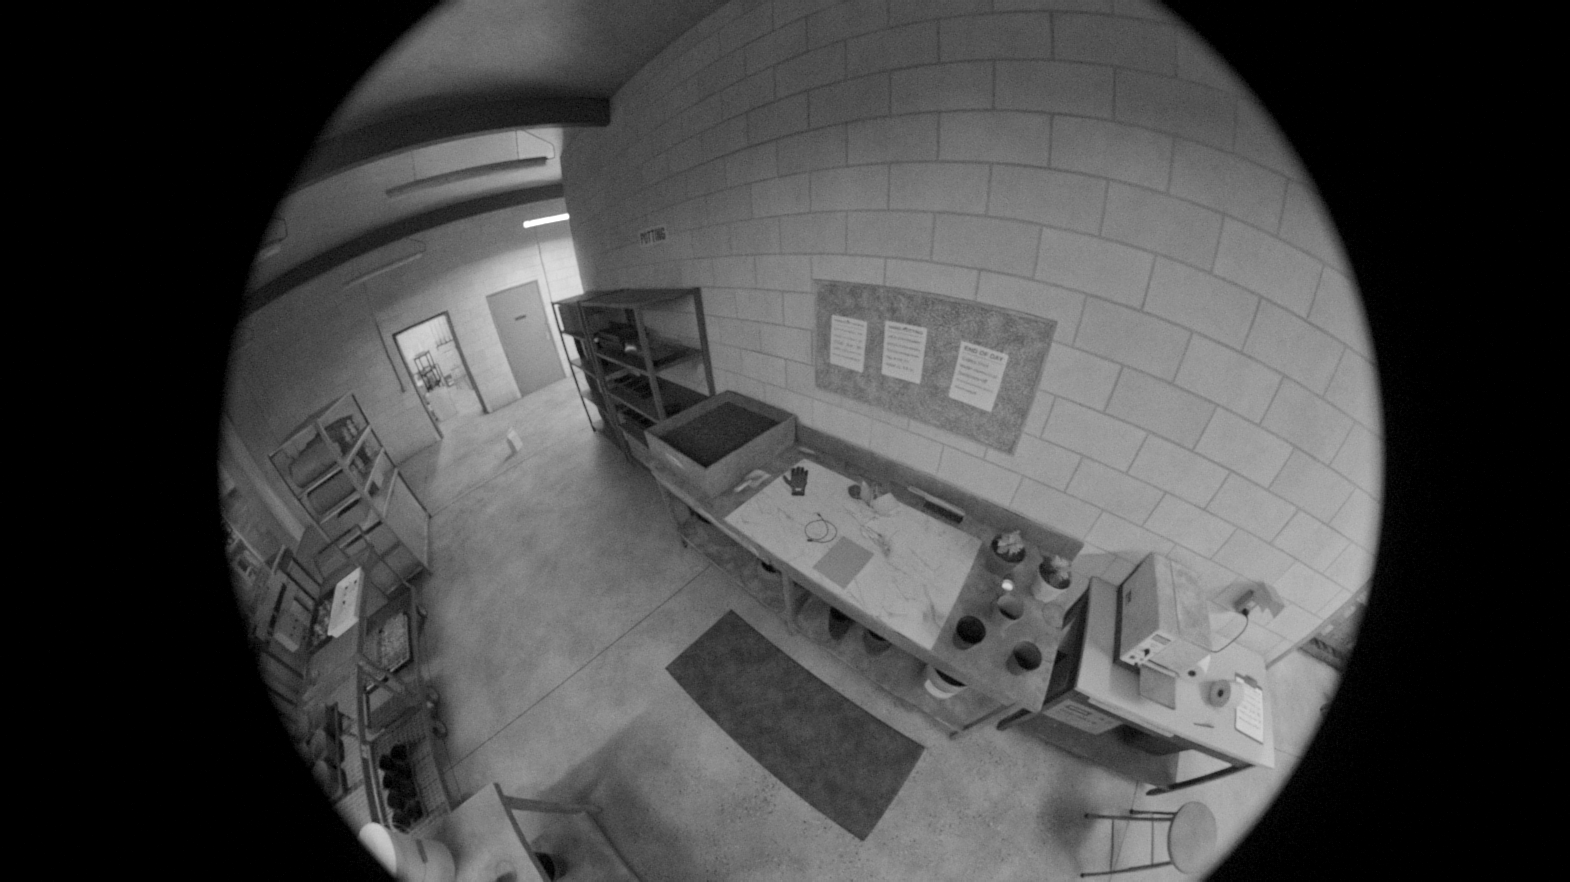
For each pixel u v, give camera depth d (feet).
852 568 4.432
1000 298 3.462
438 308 11.641
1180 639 2.143
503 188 8.915
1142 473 3.095
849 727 4.898
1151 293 2.241
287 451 5.744
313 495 3.517
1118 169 1.824
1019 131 2.236
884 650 5.479
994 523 4.908
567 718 4.653
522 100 3.752
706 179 5.168
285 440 2.728
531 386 18.209
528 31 1.881
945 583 4.170
